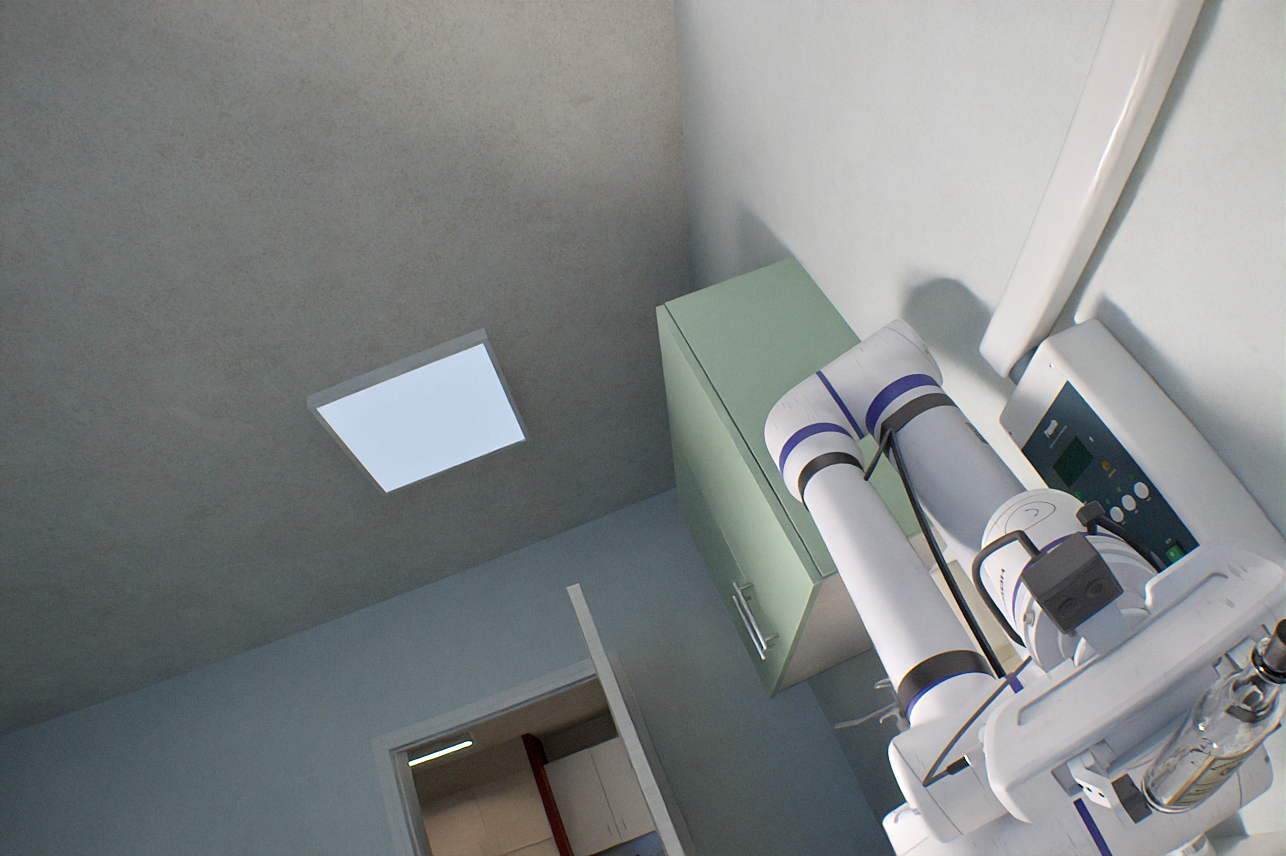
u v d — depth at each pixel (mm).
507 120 1605
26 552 2065
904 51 847
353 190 1594
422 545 2979
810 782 2575
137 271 1511
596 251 2041
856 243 1188
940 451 803
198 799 2775
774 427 978
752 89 1325
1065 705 334
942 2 737
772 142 1341
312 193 1557
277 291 1728
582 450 2849
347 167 1542
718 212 1803
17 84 1076
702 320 1390
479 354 2139
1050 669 395
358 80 1391
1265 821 608
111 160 1286
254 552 2571
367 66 1374
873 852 2386
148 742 2947
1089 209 577
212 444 2051
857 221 1154
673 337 1376
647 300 2289
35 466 1812
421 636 3133
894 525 743
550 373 2400
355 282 1806
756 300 1402
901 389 884
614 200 1915
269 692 3048
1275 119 418
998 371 804
